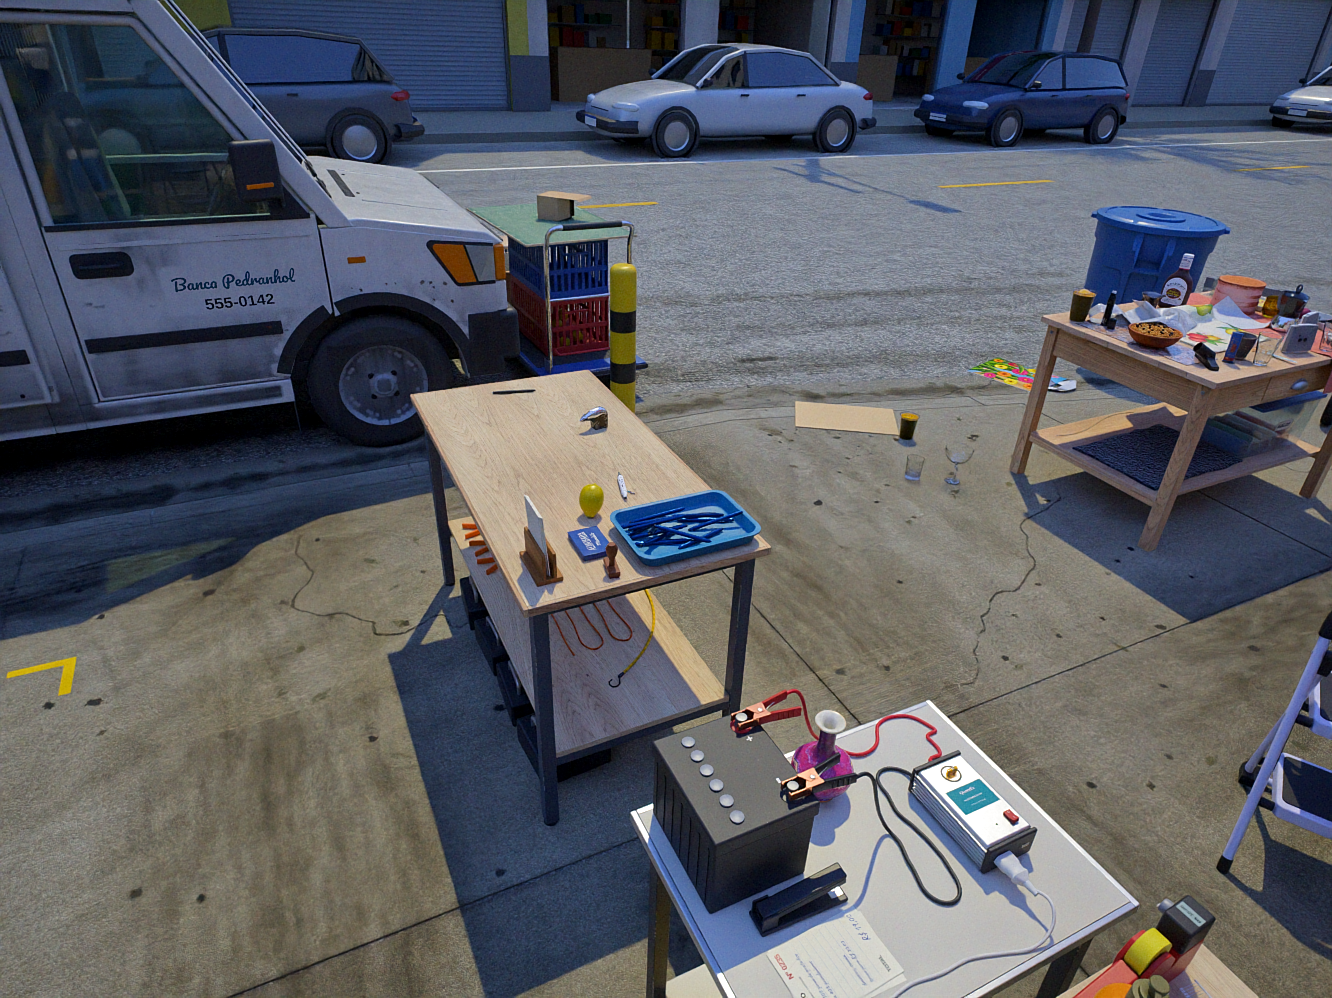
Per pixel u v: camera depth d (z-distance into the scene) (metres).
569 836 2.083
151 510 3.320
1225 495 3.771
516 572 1.819
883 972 1.083
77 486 3.446
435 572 3.025
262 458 3.716
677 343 5.221
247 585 2.915
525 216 4.487
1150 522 3.296
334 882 1.950
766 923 1.109
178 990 1.725
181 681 2.497
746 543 1.947
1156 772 2.339
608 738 2.050
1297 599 3.091
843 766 1.290
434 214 3.683
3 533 3.135
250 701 2.437
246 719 2.376
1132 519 3.552
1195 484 3.379
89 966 1.760
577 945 1.841
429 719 2.404
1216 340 3.315
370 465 3.699
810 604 2.947
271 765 2.238
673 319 5.627
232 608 2.802
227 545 3.121
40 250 2.909
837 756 1.174
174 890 1.916
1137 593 3.084
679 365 4.897
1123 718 2.518
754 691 2.556
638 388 4.574
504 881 1.969
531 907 1.915
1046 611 2.966
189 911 1.874
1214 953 1.884
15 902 1.876
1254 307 3.650
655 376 4.734
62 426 3.195
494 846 2.050
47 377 3.098
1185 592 3.101
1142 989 0.833
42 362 3.068
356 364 3.623
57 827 2.048
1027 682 2.640
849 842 1.255
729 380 4.726
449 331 3.688
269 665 2.571
